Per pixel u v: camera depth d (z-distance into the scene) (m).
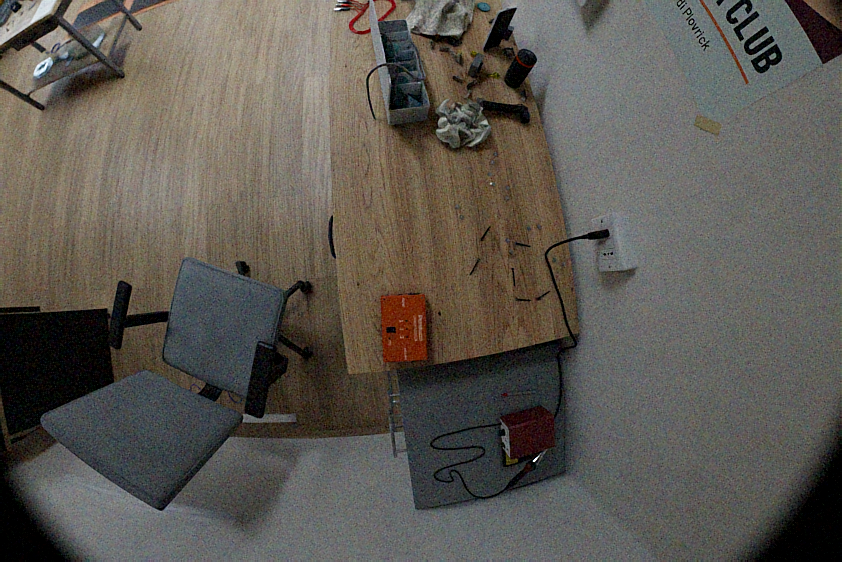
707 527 0.241
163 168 1.413
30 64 1.445
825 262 0.166
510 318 0.685
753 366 0.253
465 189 0.737
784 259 0.223
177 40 1.589
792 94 0.186
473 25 0.854
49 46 1.499
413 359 0.608
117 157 1.393
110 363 1.137
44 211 1.256
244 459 0.945
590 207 0.664
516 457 0.634
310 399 1.271
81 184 1.330
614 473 0.520
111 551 0.318
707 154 0.337
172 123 1.469
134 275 1.281
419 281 0.684
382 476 0.877
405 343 0.614
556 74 0.718
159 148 1.433
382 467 0.936
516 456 0.635
